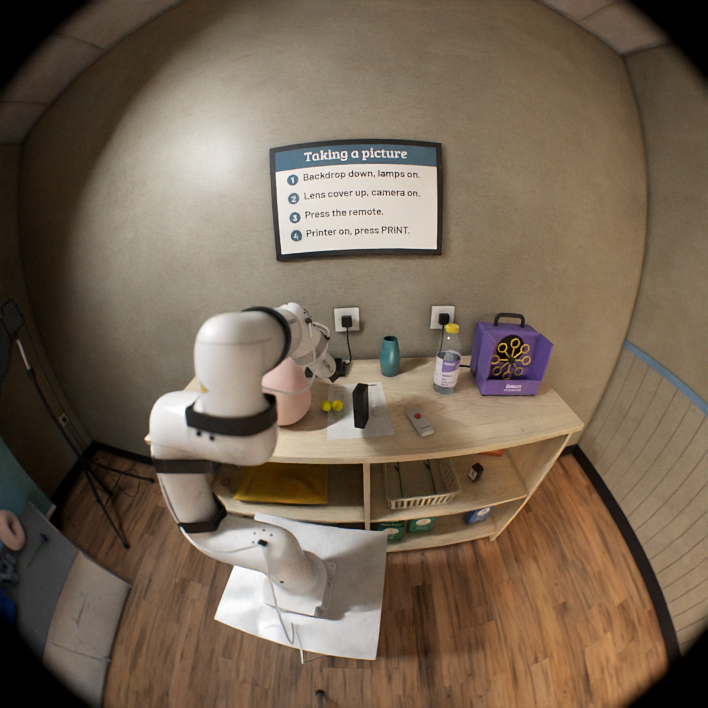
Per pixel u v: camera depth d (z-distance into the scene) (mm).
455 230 738
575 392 1069
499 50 367
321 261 789
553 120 492
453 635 558
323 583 349
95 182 537
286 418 579
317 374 501
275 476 819
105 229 653
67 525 653
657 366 673
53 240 602
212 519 265
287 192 667
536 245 742
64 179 465
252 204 692
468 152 610
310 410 697
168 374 989
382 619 676
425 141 591
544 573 699
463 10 271
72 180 487
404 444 573
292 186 659
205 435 218
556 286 811
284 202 682
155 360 955
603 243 702
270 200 690
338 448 570
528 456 786
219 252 759
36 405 772
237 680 327
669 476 476
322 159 622
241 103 512
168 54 309
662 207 465
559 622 431
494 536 925
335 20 346
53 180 436
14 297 559
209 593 701
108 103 347
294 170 635
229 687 281
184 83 419
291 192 668
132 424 1172
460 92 499
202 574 783
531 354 711
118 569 611
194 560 842
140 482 1203
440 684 348
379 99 534
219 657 411
